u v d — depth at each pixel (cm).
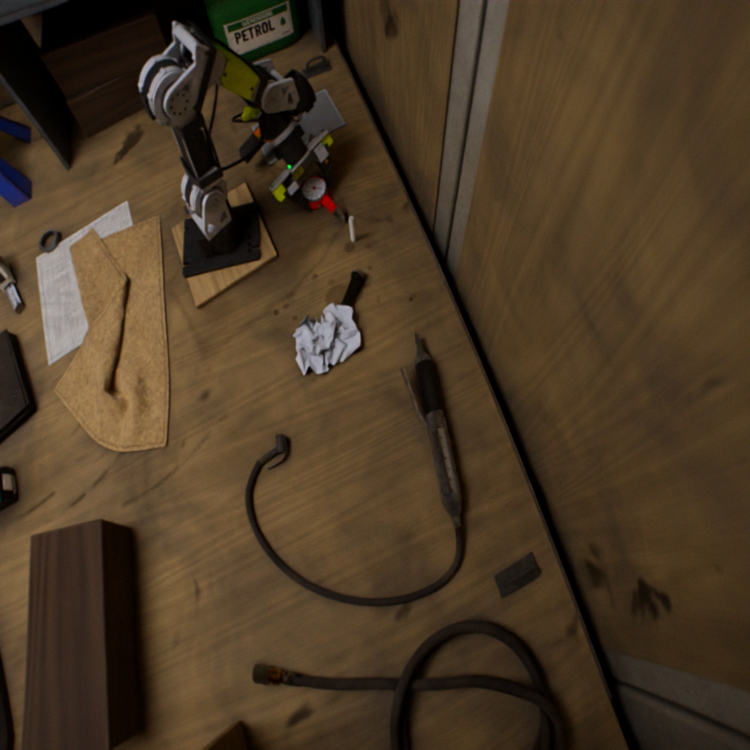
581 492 68.0
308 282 92.8
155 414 84.6
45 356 89.8
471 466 80.5
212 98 111.3
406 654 71.3
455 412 83.6
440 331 88.6
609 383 52.9
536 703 64.3
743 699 43.2
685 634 49.6
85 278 94.0
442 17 63.9
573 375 61.0
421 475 80.3
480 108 63.7
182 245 95.6
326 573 75.6
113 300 90.8
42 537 68.2
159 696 69.5
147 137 108.1
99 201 102.3
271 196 100.0
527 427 82.3
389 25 85.3
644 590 56.6
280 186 89.7
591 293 51.4
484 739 66.7
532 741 66.2
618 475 56.3
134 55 99.4
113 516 79.1
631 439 51.4
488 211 71.4
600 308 50.5
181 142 72.2
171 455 82.5
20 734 67.7
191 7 119.3
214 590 75.0
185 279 94.2
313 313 90.6
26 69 95.0
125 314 91.5
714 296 33.9
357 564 76.0
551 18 42.1
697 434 40.1
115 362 87.3
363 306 90.7
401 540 77.0
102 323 89.8
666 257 38.0
